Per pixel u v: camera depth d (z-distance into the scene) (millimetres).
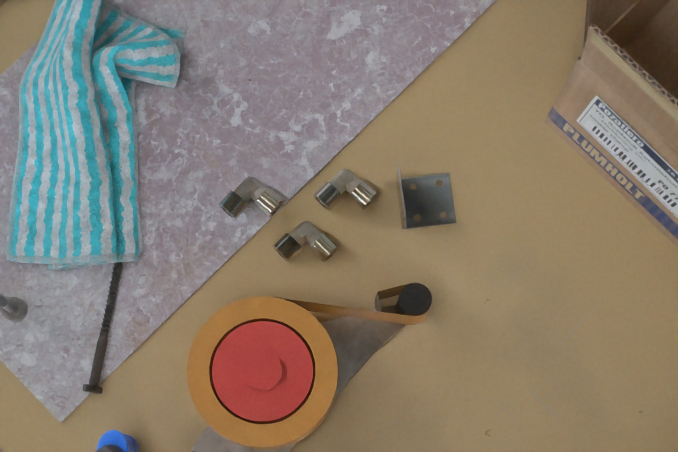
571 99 1036
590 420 1080
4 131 1119
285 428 1024
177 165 1114
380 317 1070
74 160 1079
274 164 1115
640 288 1099
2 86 1126
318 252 1089
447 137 1122
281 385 1030
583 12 1142
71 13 1110
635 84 883
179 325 1093
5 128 1120
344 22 1137
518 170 1117
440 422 1079
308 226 1092
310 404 1028
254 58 1131
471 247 1105
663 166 990
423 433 1078
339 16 1138
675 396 1083
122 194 1097
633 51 1131
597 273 1101
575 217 1110
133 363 1087
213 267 1099
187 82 1127
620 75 897
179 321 1093
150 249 1101
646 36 1133
